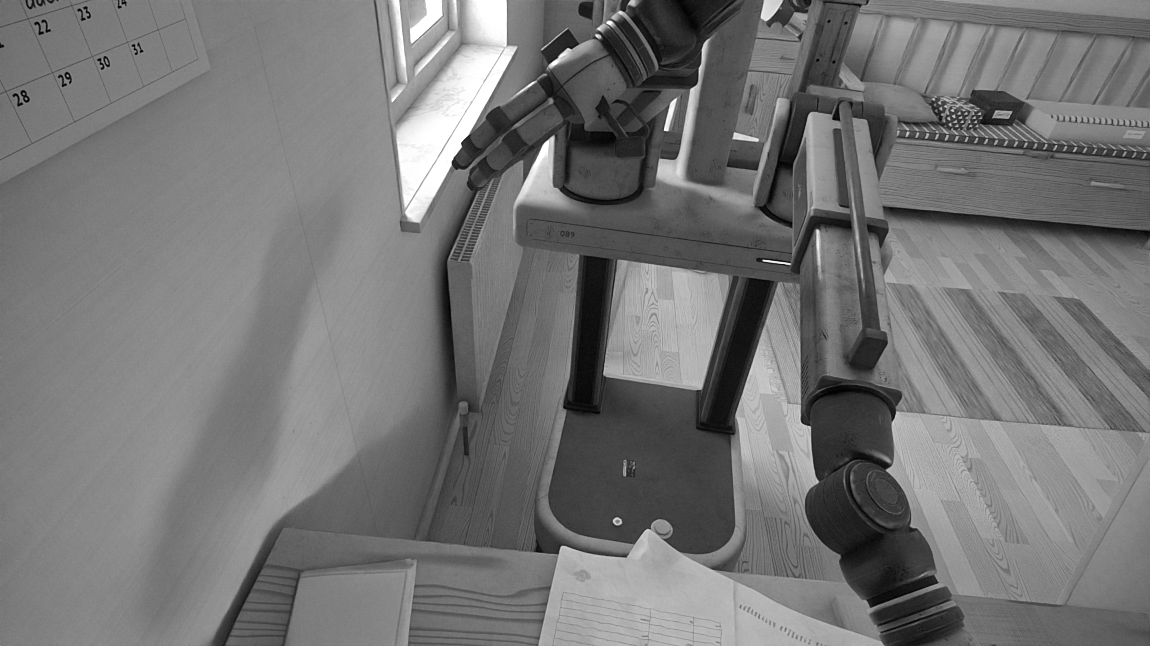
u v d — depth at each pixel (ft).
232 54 1.986
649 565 2.487
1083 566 4.391
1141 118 10.101
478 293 5.131
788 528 5.525
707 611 2.367
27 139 1.292
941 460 6.278
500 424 6.254
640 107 2.530
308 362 2.746
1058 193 9.661
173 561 1.933
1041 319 8.354
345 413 3.238
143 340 1.710
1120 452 6.536
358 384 3.386
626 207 3.227
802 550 5.361
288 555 2.438
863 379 1.789
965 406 6.905
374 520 3.890
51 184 1.377
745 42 3.044
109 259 1.562
